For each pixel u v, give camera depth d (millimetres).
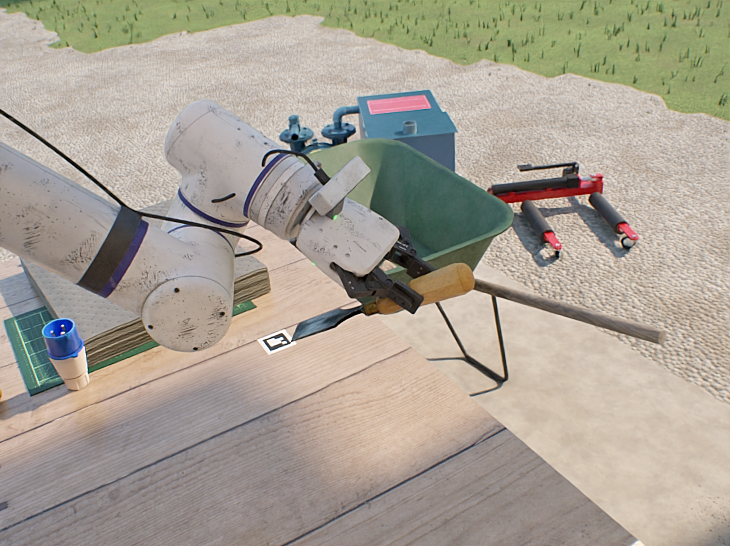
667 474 2087
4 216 708
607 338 2662
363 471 1051
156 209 1754
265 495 1027
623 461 2143
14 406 1245
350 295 836
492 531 942
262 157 861
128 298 774
